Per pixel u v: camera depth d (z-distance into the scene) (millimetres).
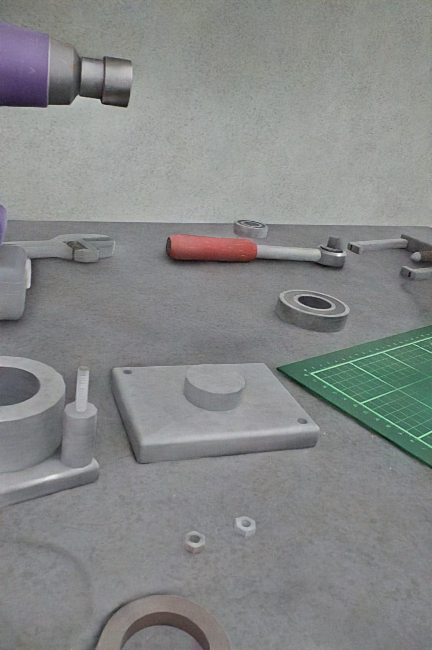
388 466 367
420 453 382
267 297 626
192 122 843
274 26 844
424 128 1077
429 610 266
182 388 387
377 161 1054
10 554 259
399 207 1133
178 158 856
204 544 277
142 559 268
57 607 238
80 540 273
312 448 373
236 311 574
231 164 905
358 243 874
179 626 236
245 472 339
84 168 793
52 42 419
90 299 546
